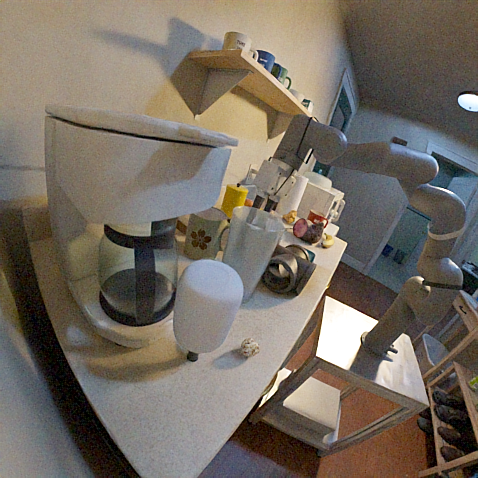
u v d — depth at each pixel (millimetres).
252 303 457
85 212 156
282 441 820
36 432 101
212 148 209
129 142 140
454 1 523
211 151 210
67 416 241
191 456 176
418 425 930
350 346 626
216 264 241
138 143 145
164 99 522
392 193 2476
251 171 1088
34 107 285
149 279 205
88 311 270
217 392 261
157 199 184
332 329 685
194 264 230
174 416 214
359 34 1164
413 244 3880
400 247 4071
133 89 437
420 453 766
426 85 1354
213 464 666
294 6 654
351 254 3013
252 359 328
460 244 2028
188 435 197
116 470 328
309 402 836
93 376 218
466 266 2800
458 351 1013
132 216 174
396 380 518
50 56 257
